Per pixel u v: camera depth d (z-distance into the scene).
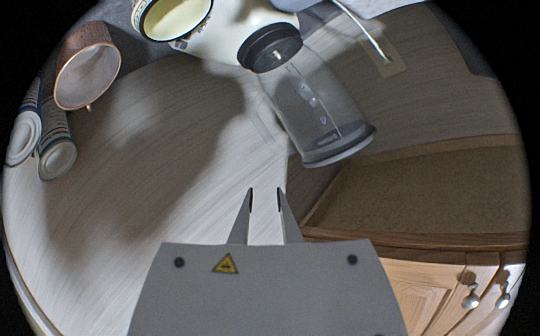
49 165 0.065
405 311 0.187
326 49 0.248
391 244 0.162
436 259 0.103
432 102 0.168
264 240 0.322
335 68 0.277
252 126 0.316
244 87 0.307
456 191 0.137
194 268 0.076
